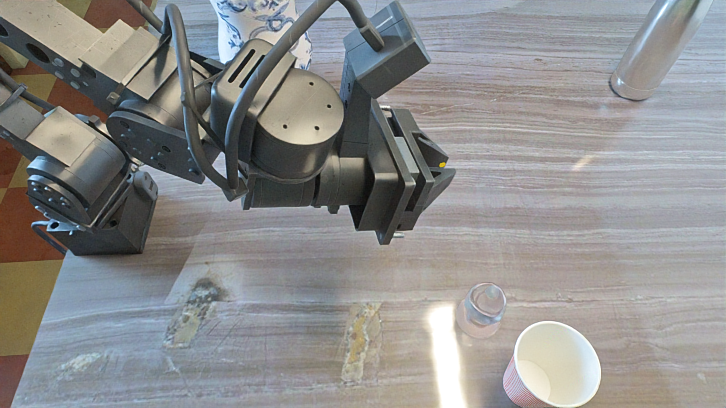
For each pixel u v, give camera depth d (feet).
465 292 1.856
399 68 0.870
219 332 1.774
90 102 6.055
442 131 2.332
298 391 1.654
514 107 2.421
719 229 2.006
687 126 2.337
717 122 2.351
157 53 1.029
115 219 1.805
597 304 1.824
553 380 1.619
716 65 2.587
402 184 1.044
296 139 0.861
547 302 1.830
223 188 0.980
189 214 2.071
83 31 0.999
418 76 2.558
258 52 0.888
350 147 1.065
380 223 1.168
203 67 1.122
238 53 0.875
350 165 1.094
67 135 1.499
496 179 2.164
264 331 1.775
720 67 2.578
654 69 2.238
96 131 1.565
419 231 2.013
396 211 1.087
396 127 1.229
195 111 0.863
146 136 1.005
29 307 4.509
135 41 1.016
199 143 0.890
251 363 1.709
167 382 1.675
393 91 2.494
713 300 1.829
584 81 2.525
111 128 1.034
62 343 1.756
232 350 1.736
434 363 1.704
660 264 1.917
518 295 1.847
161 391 1.658
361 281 1.886
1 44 6.089
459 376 1.678
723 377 1.668
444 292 1.857
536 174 2.178
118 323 1.797
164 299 1.850
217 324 1.792
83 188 1.517
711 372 1.678
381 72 0.868
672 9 2.017
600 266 1.914
